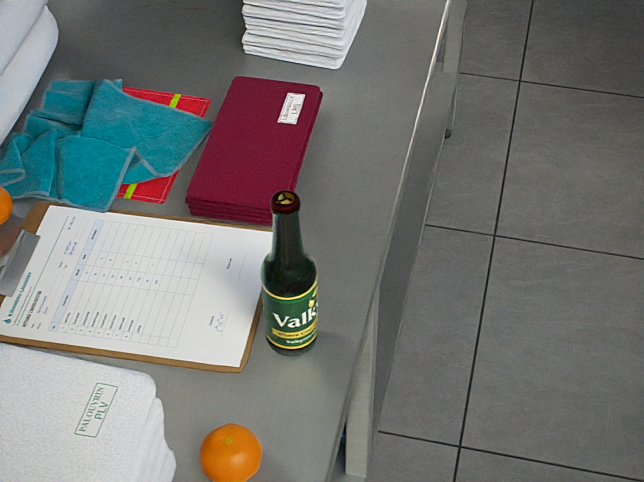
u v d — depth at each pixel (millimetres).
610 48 3027
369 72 1541
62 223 1336
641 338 2331
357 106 1490
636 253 2499
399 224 2266
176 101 1499
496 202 2616
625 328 2350
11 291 1258
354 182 1388
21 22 1402
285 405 1155
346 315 1239
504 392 2238
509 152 2738
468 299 2409
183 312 1238
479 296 2414
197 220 1339
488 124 2810
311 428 1135
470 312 2383
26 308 1244
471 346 2319
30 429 947
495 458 2131
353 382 1194
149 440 985
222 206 1327
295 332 1162
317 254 1303
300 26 1513
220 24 1622
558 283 2439
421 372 2274
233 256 1297
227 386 1173
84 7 1654
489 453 2139
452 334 2342
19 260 1288
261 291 1260
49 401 966
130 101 1489
